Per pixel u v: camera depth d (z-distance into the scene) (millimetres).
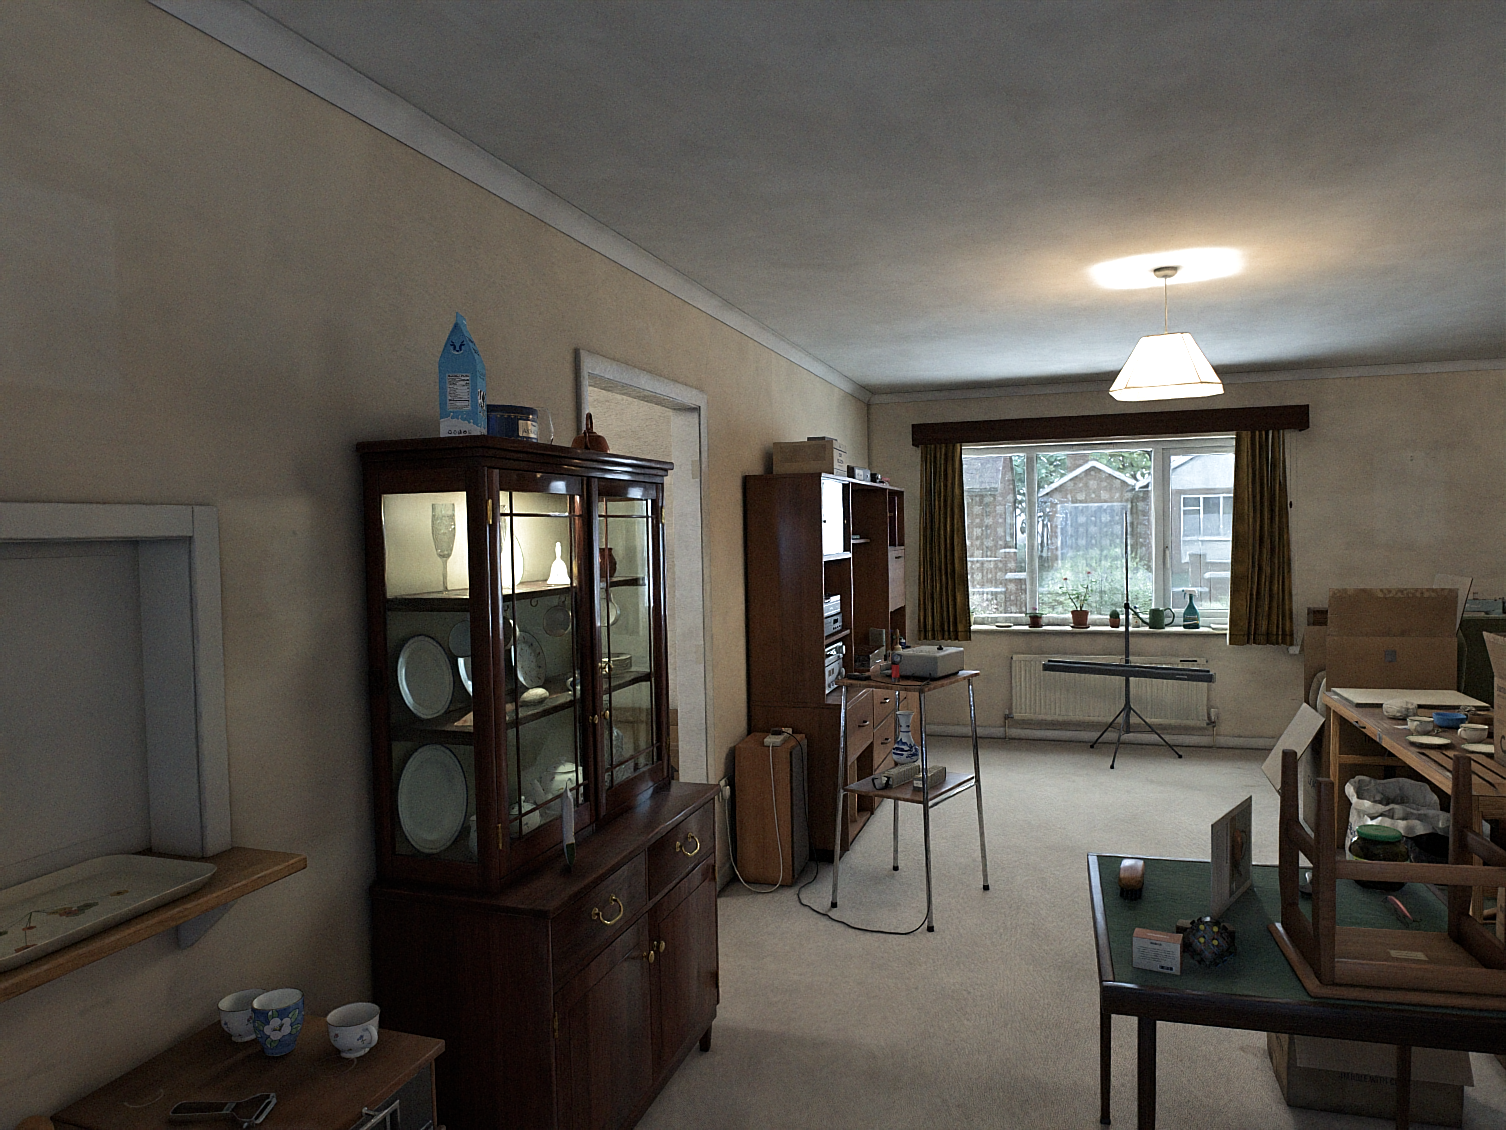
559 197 2793
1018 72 2074
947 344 5215
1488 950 1719
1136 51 1985
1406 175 2720
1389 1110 2415
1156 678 6105
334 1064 1506
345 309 2052
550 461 2215
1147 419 6383
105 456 1534
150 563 1704
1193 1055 2754
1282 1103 2508
